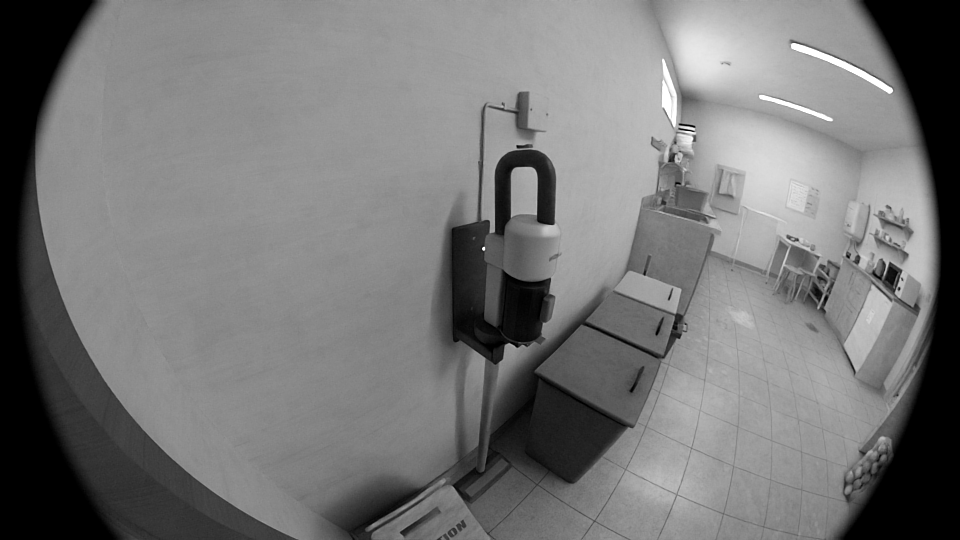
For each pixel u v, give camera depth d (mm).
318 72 251
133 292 139
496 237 454
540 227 385
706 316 1910
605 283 1535
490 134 499
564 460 798
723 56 1409
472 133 467
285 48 207
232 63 168
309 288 337
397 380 518
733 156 2816
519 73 499
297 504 356
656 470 791
